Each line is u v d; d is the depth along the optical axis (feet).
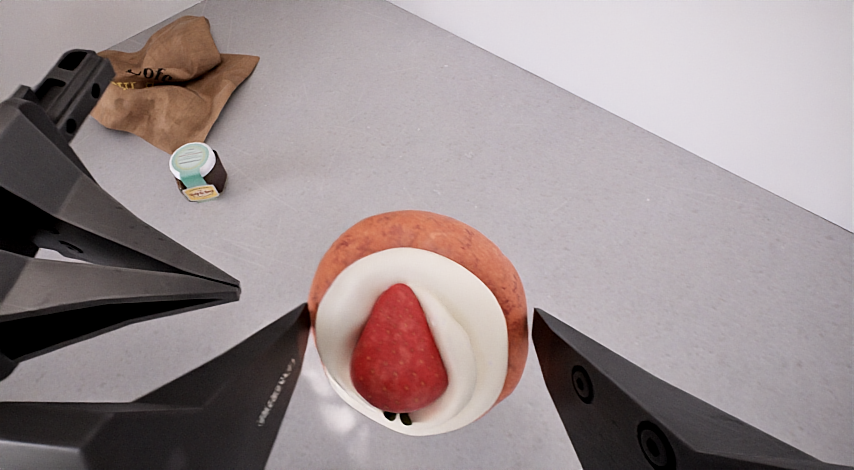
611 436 0.250
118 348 1.253
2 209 0.376
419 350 0.314
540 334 0.350
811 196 1.279
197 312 1.297
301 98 1.828
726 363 1.085
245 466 0.290
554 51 1.644
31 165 0.346
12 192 0.331
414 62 1.901
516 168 1.506
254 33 2.150
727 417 0.208
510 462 1.004
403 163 1.566
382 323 0.327
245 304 1.298
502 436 1.036
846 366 1.057
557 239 1.330
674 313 1.168
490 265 0.353
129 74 1.722
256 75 1.949
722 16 1.177
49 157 0.359
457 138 1.614
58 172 0.362
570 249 1.307
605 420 0.255
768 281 1.196
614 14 1.391
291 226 1.449
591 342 0.296
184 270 0.374
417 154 1.585
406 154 1.590
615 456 0.247
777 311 1.147
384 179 1.531
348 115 1.741
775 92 1.190
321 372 1.162
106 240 0.367
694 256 1.258
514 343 0.357
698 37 1.251
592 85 1.609
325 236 1.413
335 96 1.816
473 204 1.434
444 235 0.363
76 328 0.412
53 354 1.260
